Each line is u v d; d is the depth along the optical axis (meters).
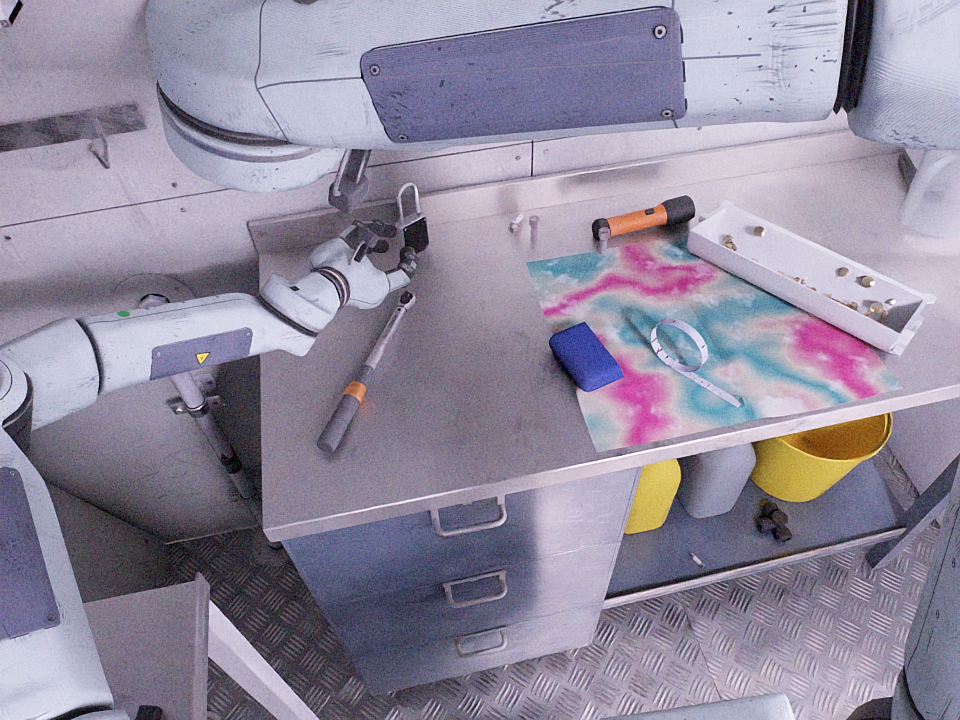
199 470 1.618
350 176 0.457
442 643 1.346
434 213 1.179
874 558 1.701
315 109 0.270
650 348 1.001
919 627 0.325
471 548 1.048
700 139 1.200
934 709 0.308
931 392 0.939
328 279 0.877
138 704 0.750
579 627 1.452
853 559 1.737
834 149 1.258
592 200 1.228
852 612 1.651
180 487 1.653
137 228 1.097
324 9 0.253
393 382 0.978
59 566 0.470
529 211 1.214
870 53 0.199
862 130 0.221
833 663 1.578
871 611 1.651
